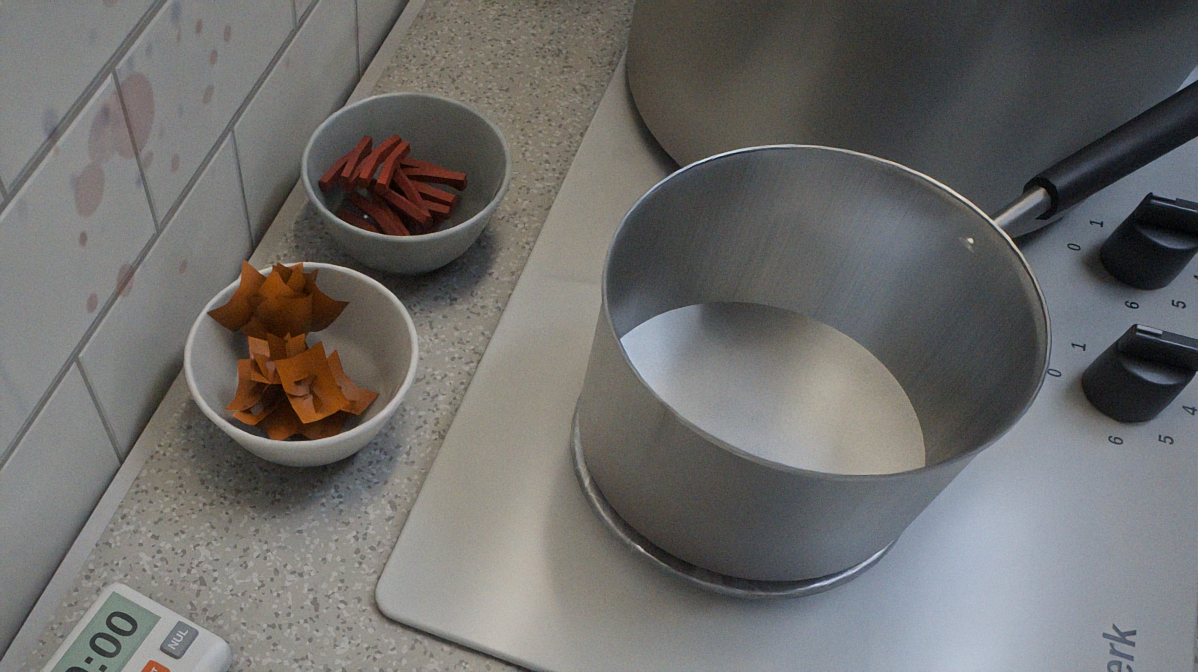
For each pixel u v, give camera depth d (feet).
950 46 1.282
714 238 1.422
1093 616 1.340
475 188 1.651
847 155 1.299
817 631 1.343
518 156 1.782
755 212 1.387
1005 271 1.228
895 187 1.296
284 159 1.682
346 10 1.711
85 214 1.207
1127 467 1.440
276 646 1.378
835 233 1.390
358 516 1.466
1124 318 1.558
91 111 1.150
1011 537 1.396
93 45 1.113
